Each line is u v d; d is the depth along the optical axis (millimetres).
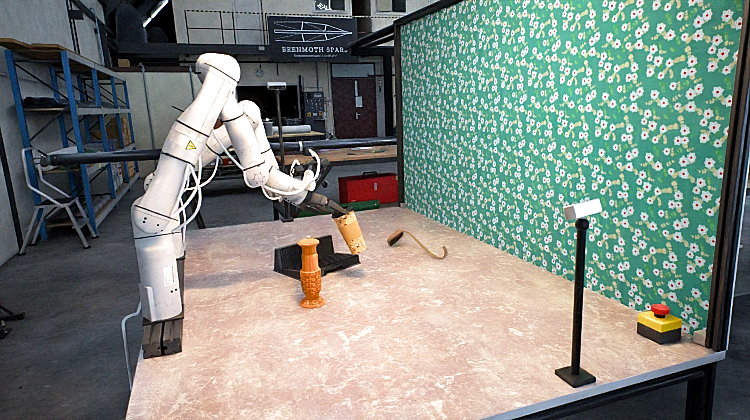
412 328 1332
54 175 6617
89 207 5599
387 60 13105
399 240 2189
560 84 1587
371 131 16488
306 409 995
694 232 1216
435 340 1261
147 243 1315
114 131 8487
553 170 1658
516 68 1786
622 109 1374
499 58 1876
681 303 1270
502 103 1886
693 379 1210
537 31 1663
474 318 1381
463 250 2011
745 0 1033
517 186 1852
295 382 1093
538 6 1647
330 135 15875
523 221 1841
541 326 1321
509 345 1224
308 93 15011
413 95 2619
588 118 1491
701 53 1156
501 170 1938
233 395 1054
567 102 1566
